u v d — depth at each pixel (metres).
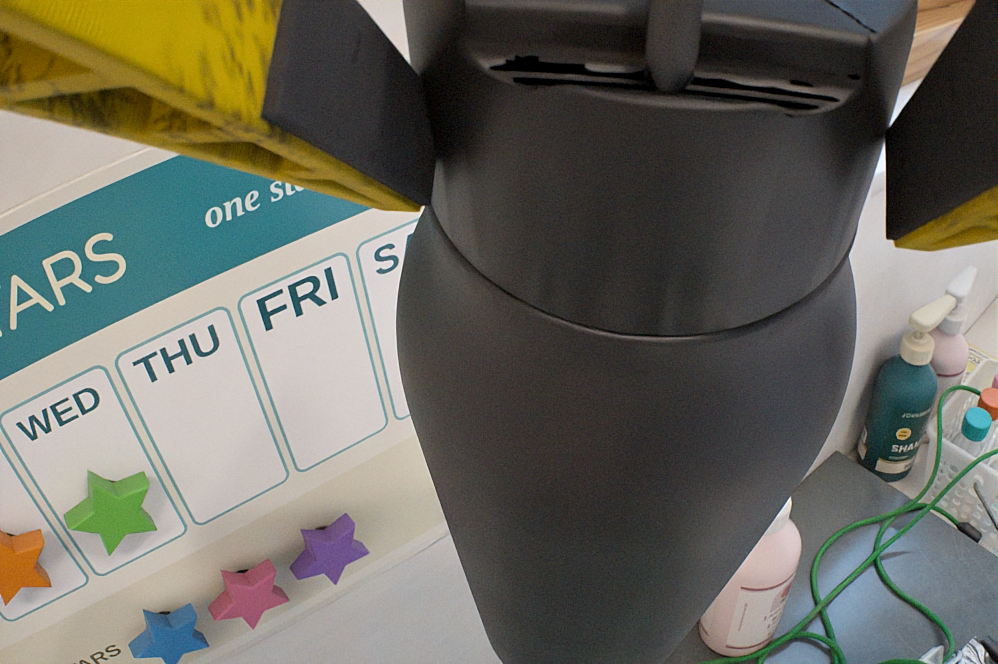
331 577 0.339
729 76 0.058
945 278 0.721
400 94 0.066
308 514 0.334
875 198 0.538
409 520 0.375
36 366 0.232
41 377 0.235
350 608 0.386
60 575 0.269
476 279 0.084
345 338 0.306
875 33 0.053
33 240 0.215
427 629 0.435
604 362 0.082
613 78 0.059
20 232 0.211
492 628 0.203
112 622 0.293
